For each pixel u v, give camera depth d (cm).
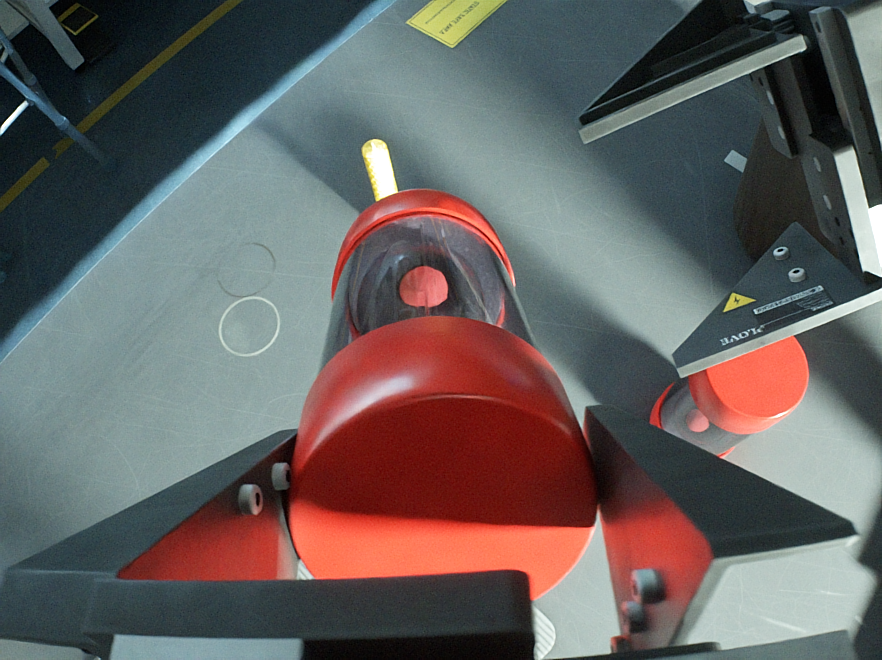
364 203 69.1
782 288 23.8
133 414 62.2
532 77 73.9
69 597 7.7
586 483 14.9
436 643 6.8
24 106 142.4
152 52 198.6
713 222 65.3
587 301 63.1
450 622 6.7
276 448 15.0
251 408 61.6
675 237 65.0
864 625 49.9
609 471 13.9
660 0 77.5
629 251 64.7
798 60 20.4
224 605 7.0
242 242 68.5
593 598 53.1
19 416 63.0
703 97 71.3
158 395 62.7
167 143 183.2
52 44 187.7
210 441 60.6
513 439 14.2
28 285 169.2
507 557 15.7
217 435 60.8
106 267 68.8
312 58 190.7
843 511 53.7
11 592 7.7
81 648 7.3
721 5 23.6
